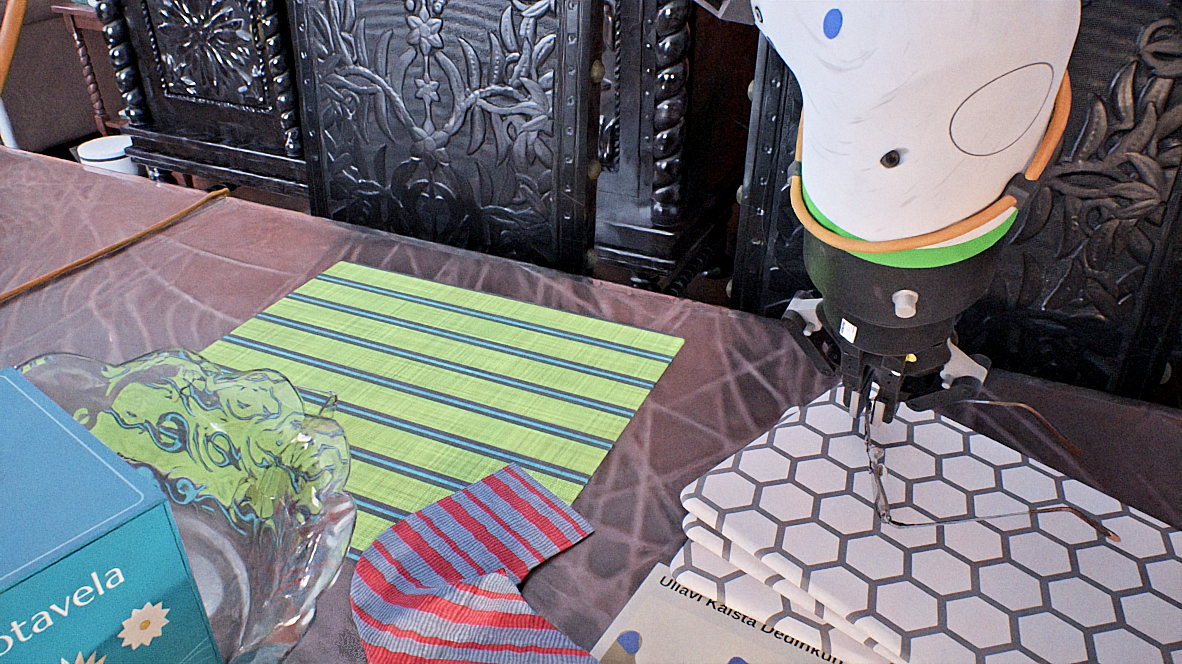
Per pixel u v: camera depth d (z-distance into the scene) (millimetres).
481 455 638
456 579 533
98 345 775
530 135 1048
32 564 313
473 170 1101
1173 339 844
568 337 775
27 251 937
